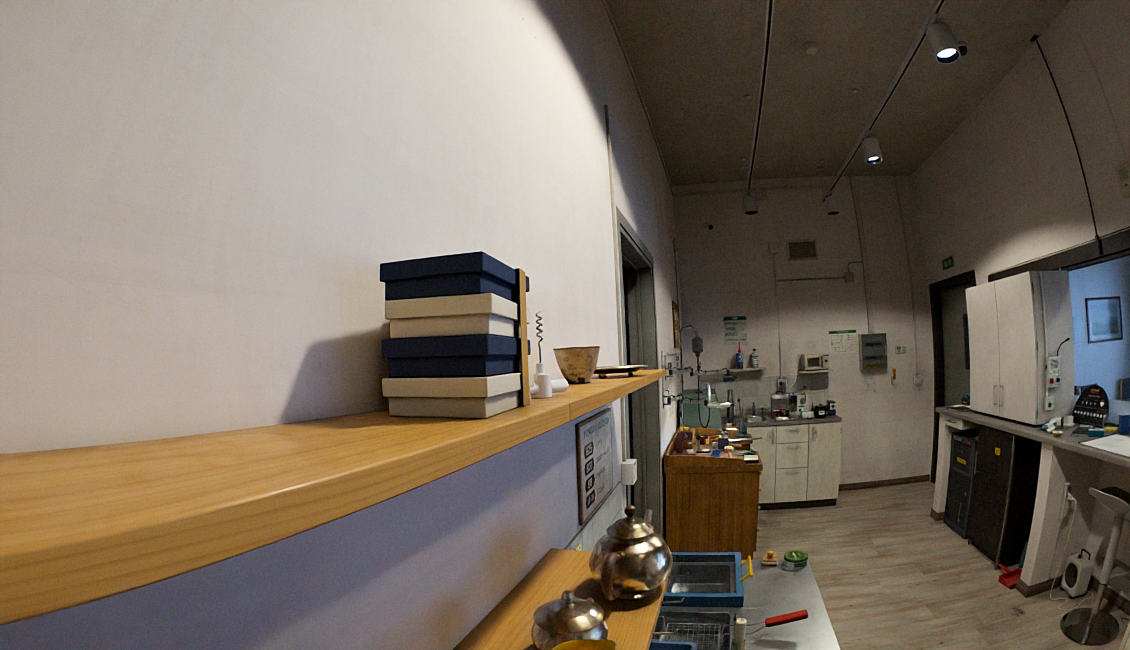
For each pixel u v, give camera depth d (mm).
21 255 130
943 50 1345
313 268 396
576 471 1145
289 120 353
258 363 329
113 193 195
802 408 4284
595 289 1420
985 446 2335
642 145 2807
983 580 1872
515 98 882
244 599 271
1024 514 1888
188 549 110
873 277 4330
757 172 4544
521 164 904
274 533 150
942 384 3926
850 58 2350
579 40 1431
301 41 351
